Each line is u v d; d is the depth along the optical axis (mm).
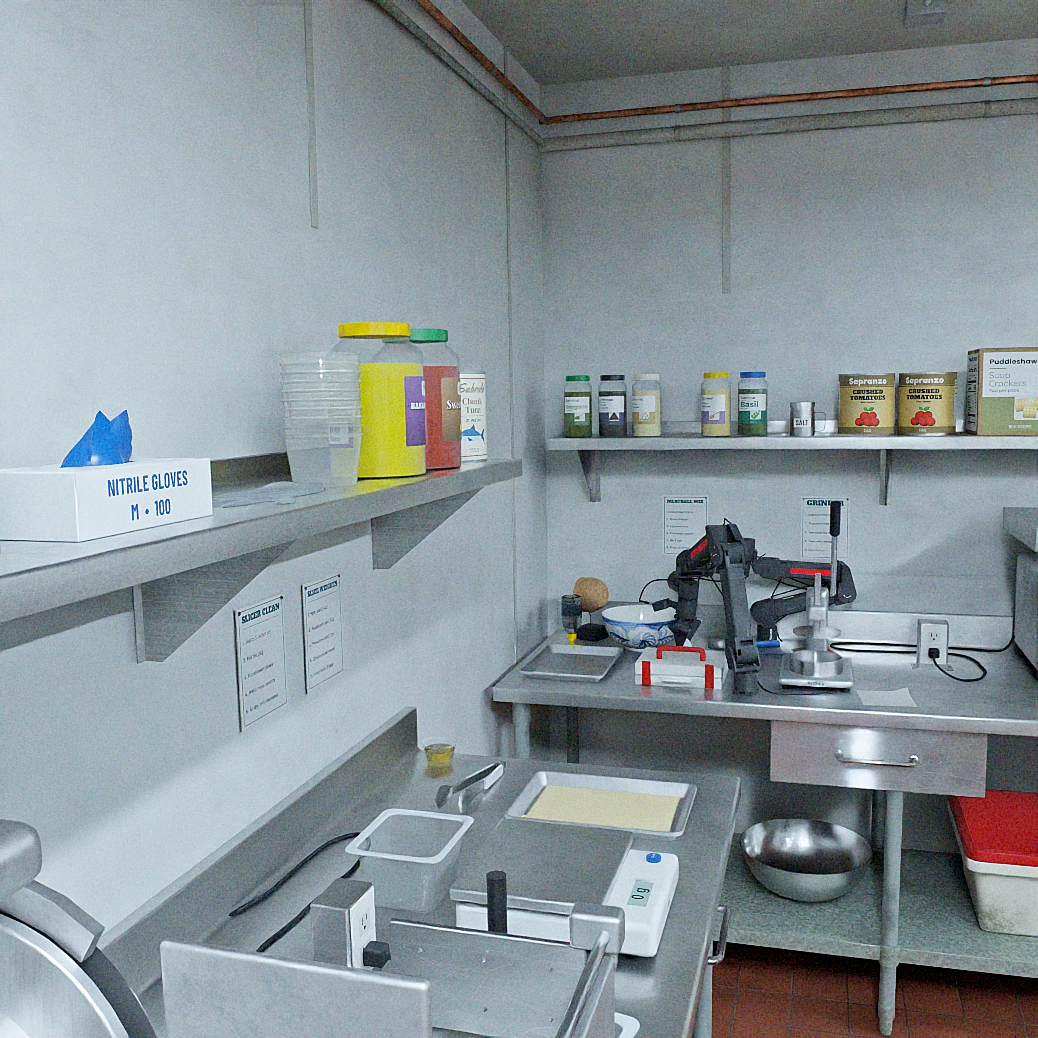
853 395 2900
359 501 1355
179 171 1453
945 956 2575
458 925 1471
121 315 1338
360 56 2018
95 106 1279
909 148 3013
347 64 1963
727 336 3225
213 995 717
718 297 3219
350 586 2015
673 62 3090
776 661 2990
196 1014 723
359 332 1619
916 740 2520
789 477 3219
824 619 2719
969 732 2446
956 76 2954
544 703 2745
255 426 1665
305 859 1733
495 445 2904
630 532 3384
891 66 3001
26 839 748
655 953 1399
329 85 1893
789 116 3098
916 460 3107
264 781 1706
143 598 1382
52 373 1217
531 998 1018
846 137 3059
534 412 3296
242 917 1550
